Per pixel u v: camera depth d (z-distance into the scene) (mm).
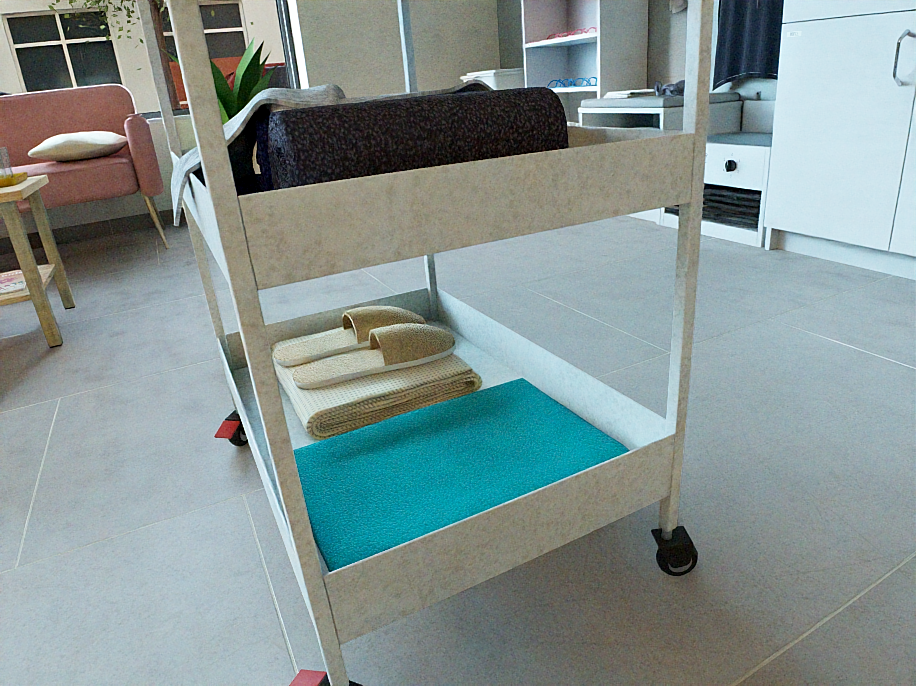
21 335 1770
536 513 581
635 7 2673
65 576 799
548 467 694
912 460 887
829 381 1134
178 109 3353
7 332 1808
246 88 2813
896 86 1473
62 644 691
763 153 1903
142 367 1464
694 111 514
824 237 1761
